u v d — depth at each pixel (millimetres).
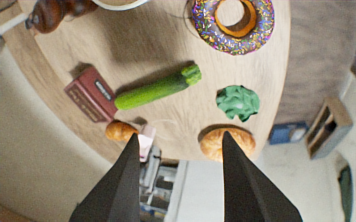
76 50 225
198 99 261
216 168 1449
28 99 217
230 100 234
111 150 511
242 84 211
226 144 89
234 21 141
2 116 137
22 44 167
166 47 195
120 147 564
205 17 122
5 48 121
